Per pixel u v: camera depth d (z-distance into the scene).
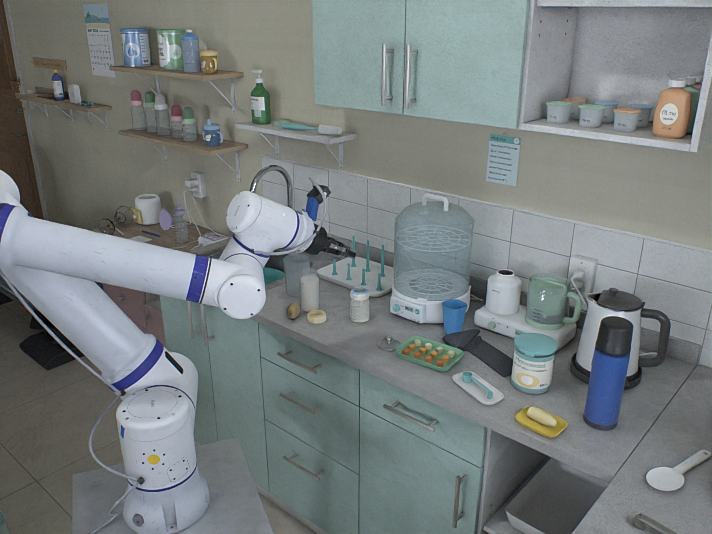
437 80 1.721
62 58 3.670
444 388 1.641
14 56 4.066
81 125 3.746
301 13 2.351
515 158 1.938
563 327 1.827
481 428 1.600
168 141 2.830
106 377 1.491
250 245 1.437
